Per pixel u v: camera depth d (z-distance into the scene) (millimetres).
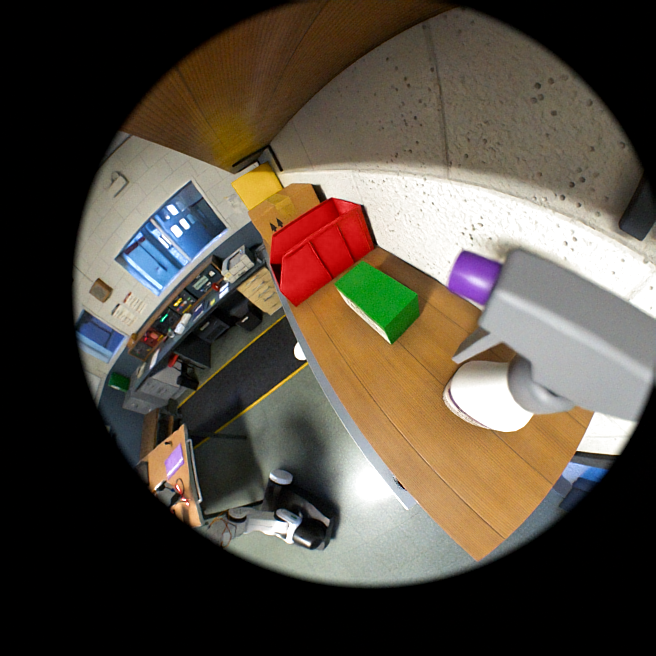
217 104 89
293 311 385
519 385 59
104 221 756
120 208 860
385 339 285
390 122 171
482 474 131
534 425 143
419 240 300
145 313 1510
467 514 104
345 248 390
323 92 197
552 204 100
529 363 58
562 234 105
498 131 97
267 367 1848
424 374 235
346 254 400
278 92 137
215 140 176
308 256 344
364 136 220
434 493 132
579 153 60
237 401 1629
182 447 690
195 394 1803
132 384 1347
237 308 2548
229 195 1719
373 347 284
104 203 686
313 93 197
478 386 103
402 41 80
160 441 1182
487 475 128
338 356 289
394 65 106
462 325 263
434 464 156
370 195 325
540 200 108
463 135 123
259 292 2052
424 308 303
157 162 960
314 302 384
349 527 715
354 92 165
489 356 220
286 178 772
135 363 1533
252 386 1724
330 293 388
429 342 263
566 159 70
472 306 277
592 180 62
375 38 77
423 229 272
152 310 1580
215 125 129
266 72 82
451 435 174
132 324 1387
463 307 282
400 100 138
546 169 87
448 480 139
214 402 1669
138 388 1222
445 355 243
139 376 1304
